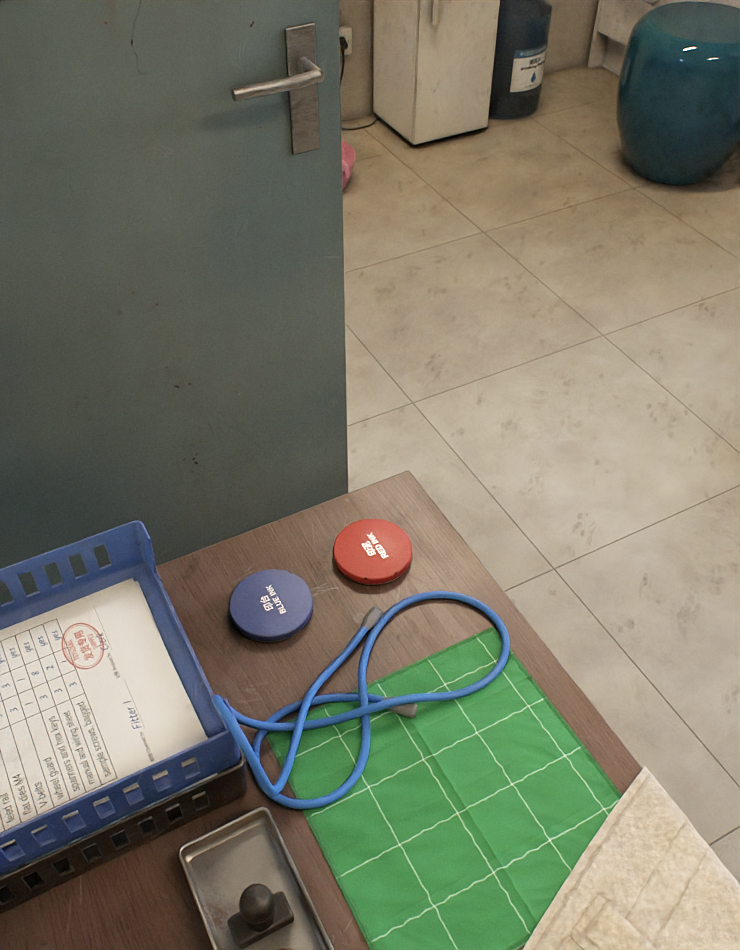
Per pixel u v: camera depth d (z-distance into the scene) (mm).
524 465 2143
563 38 3627
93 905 761
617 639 1805
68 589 901
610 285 2659
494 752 857
